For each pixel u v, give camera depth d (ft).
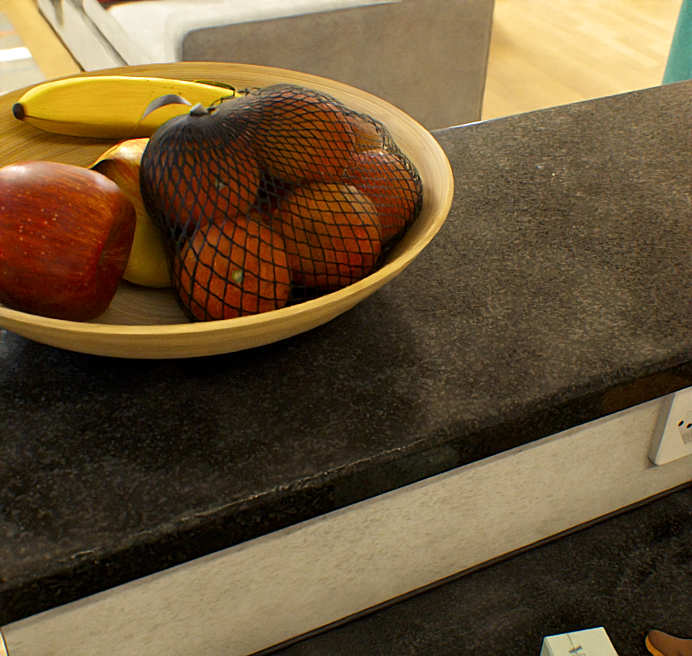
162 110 1.930
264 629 1.911
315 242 1.511
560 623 2.018
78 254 1.407
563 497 2.136
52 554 1.300
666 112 2.500
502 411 1.556
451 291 1.821
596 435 2.059
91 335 1.327
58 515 1.355
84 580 1.325
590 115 2.474
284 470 1.435
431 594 2.070
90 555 1.311
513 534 2.128
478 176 2.194
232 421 1.518
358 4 8.148
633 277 1.874
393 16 8.290
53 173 1.442
